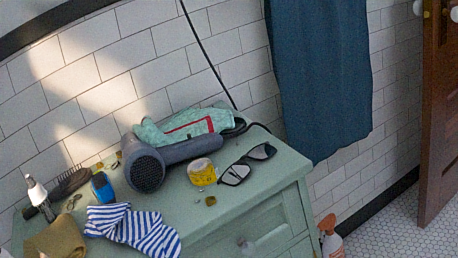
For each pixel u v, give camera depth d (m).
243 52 0.889
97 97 0.629
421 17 1.382
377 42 1.249
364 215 1.567
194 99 0.829
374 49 1.250
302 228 0.702
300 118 0.994
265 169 0.623
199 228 0.502
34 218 0.482
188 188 0.582
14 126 0.468
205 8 0.765
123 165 0.532
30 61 0.468
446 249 1.423
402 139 1.578
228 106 0.844
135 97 0.706
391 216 1.615
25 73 0.465
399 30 1.312
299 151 1.039
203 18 0.771
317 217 1.339
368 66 1.120
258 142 0.699
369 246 1.471
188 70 0.791
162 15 0.690
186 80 0.795
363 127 1.199
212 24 0.795
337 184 1.358
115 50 0.630
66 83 0.557
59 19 0.491
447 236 1.484
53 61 0.516
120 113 0.687
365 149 1.410
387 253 1.432
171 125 0.719
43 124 0.532
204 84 0.837
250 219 0.594
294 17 0.851
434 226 1.541
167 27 0.710
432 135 1.275
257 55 0.924
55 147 0.569
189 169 0.601
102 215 0.483
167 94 0.768
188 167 0.604
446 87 1.246
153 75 0.724
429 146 1.287
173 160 0.607
